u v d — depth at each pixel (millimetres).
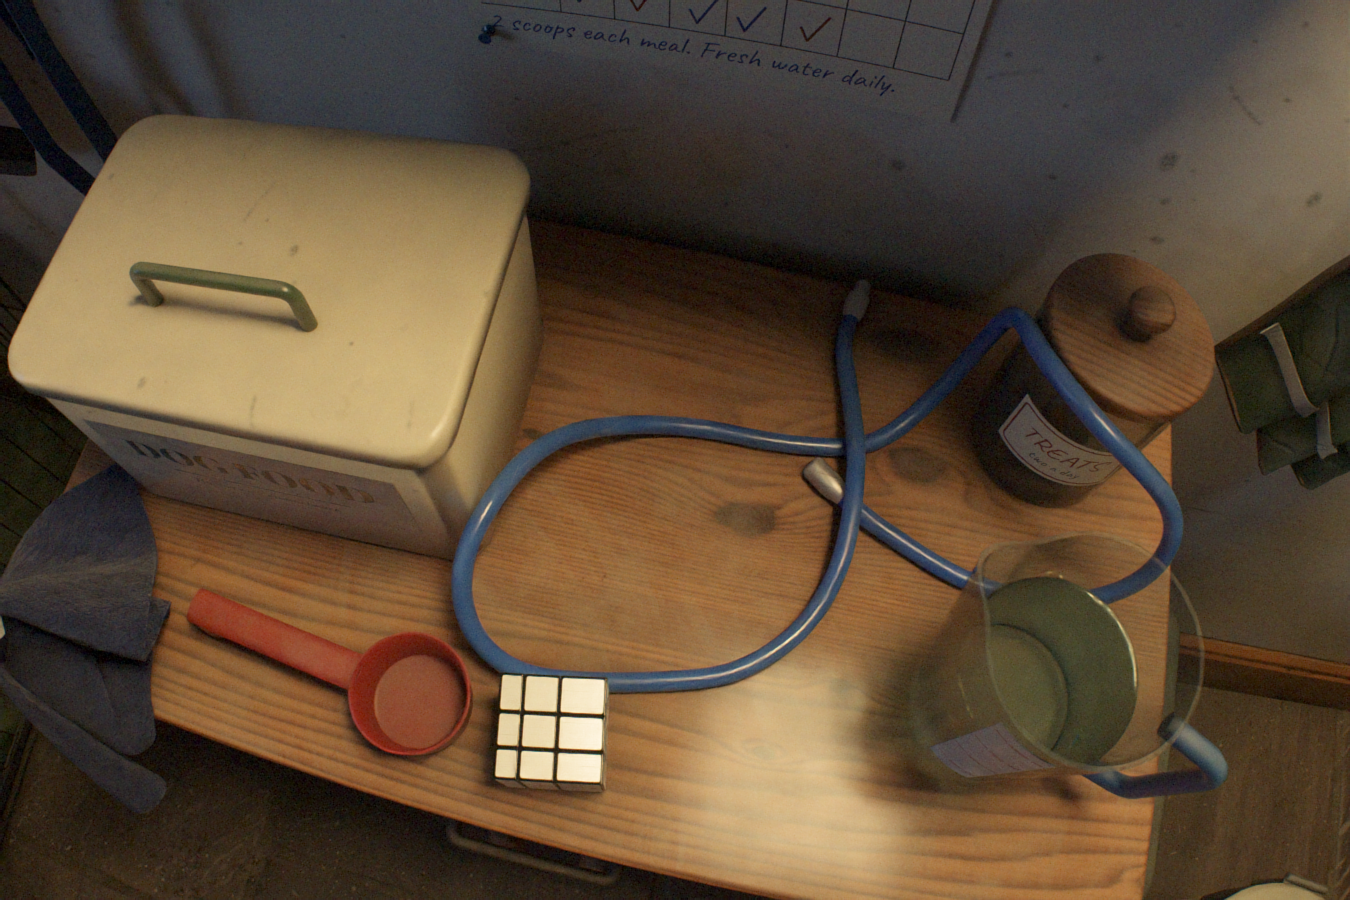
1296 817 1234
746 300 659
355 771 521
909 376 634
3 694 1179
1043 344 480
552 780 468
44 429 1436
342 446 423
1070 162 536
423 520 510
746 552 581
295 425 424
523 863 578
